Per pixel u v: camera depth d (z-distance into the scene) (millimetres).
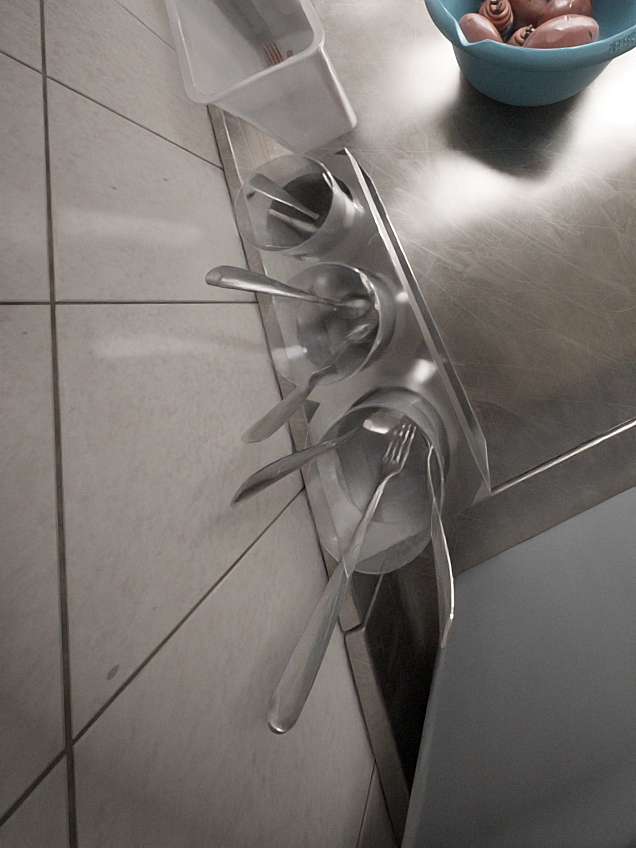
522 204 373
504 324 337
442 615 133
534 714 160
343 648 219
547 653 183
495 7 379
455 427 236
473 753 156
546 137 394
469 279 355
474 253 363
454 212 380
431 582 282
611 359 315
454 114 420
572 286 339
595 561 226
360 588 231
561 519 284
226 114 374
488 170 391
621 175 368
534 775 139
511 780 141
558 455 299
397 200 394
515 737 155
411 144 415
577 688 162
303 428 258
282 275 288
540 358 323
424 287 359
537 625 202
